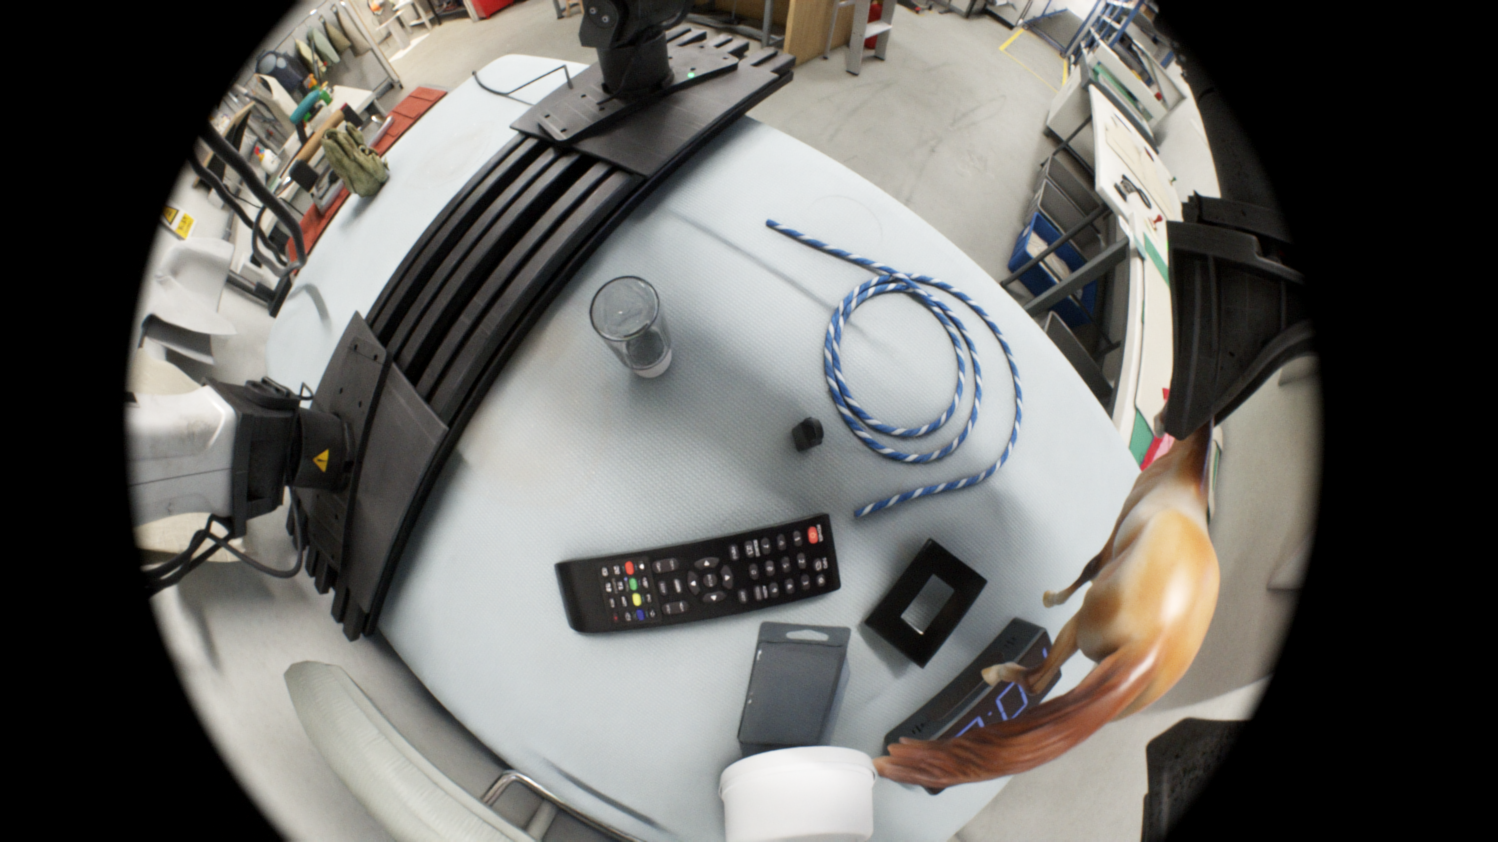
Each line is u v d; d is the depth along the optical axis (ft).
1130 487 0.886
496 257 0.909
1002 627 0.833
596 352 0.933
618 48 0.670
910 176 4.414
